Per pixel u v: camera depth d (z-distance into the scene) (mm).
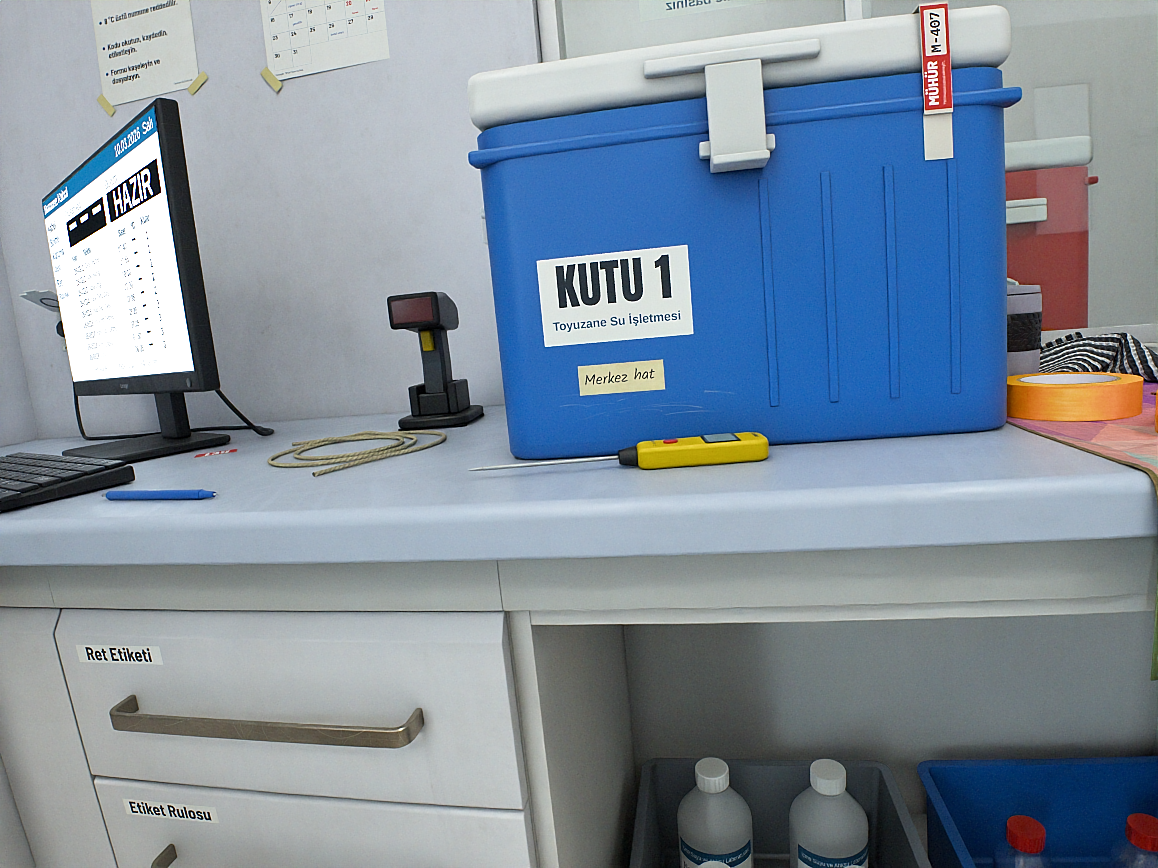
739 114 506
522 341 582
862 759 1027
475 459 633
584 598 498
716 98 507
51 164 1178
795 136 522
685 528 431
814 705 1026
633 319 564
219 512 508
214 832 597
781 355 552
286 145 1092
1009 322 640
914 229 521
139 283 800
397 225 1082
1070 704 955
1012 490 393
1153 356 700
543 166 553
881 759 1022
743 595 476
